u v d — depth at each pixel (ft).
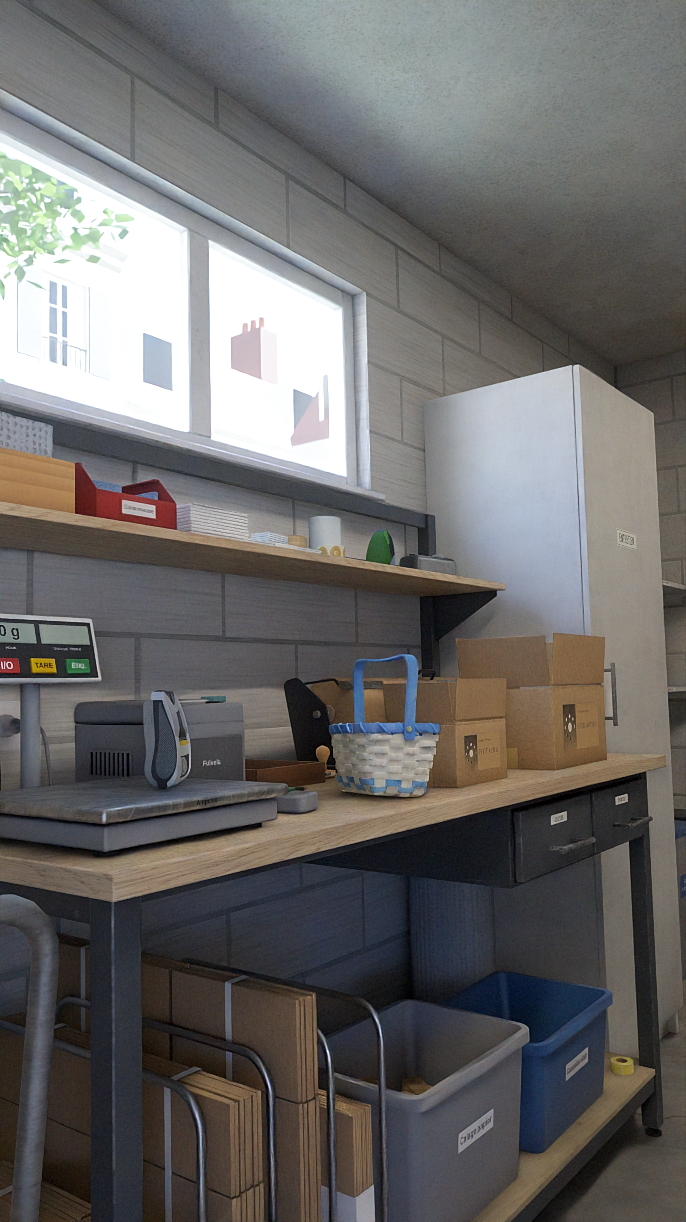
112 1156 3.152
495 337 10.598
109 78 6.263
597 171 8.401
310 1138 4.088
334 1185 4.381
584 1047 6.482
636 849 7.364
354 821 4.133
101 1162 3.184
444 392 9.597
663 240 9.745
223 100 7.159
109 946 3.210
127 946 3.250
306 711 6.610
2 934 5.224
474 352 10.179
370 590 8.064
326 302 8.362
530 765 6.433
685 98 7.379
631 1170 6.701
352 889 7.808
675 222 9.369
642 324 12.020
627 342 12.643
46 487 4.592
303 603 7.535
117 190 6.441
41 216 6.036
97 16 6.211
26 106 5.740
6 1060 4.681
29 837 3.590
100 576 5.928
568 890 8.056
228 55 6.751
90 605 5.850
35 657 4.360
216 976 4.486
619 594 8.642
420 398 9.200
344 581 7.344
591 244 9.795
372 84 7.115
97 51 6.199
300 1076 4.084
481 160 8.180
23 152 5.946
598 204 8.980
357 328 8.578
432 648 8.618
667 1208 6.207
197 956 6.377
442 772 5.441
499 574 8.607
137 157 6.412
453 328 9.833
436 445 9.095
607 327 12.092
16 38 5.689
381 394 8.645
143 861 3.263
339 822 4.103
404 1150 4.849
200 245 7.062
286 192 7.719
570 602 8.166
